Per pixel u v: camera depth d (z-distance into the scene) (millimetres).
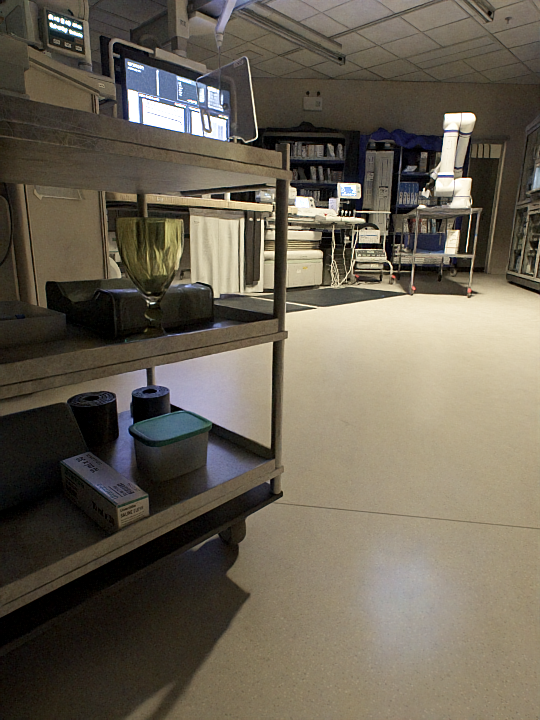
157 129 506
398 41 5795
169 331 705
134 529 588
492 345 2502
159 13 5183
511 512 961
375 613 695
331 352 2280
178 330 714
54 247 1657
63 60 3183
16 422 708
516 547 851
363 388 1740
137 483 725
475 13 4833
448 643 646
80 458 686
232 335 646
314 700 562
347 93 7266
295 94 7259
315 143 7331
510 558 821
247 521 913
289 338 2579
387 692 574
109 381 1765
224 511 741
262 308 3566
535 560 817
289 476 1089
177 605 703
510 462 1179
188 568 781
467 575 778
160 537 674
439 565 800
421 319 3279
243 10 4991
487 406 1576
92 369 505
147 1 4924
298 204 5478
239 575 767
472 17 5127
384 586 749
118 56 4112
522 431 1373
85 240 1814
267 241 4498
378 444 1268
